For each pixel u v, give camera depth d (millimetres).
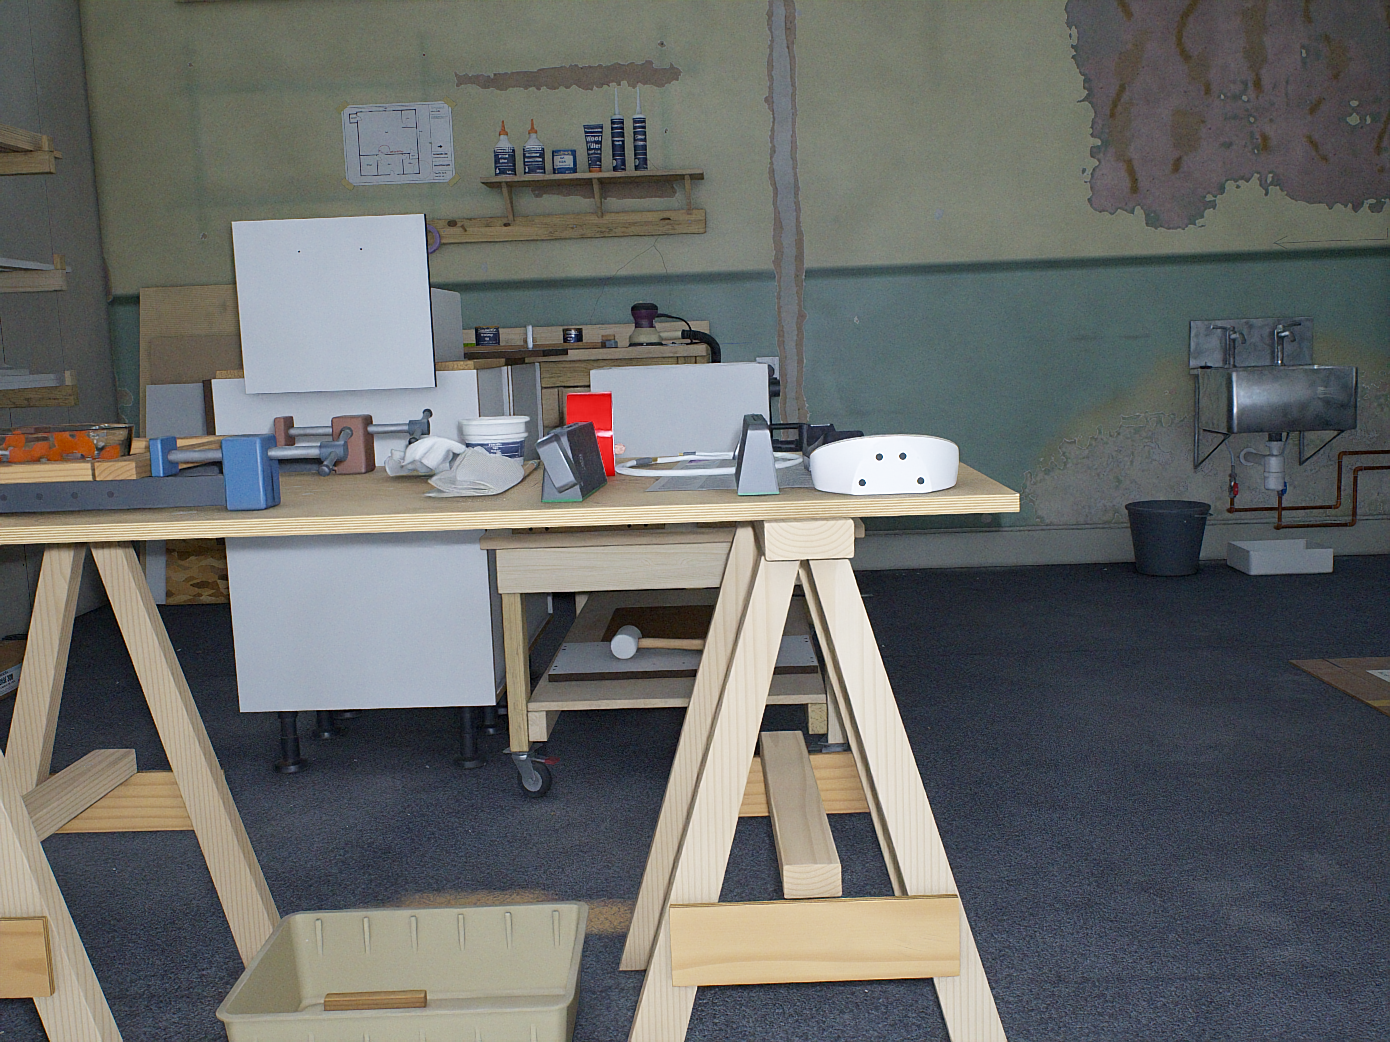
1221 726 3114
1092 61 5083
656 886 1993
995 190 5159
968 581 5039
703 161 5178
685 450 3481
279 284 2806
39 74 4853
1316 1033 1761
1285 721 3135
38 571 4737
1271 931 2060
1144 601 4555
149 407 5222
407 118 5188
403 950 1939
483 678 2942
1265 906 2149
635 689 2825
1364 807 2566
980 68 5099
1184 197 5142
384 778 2961
